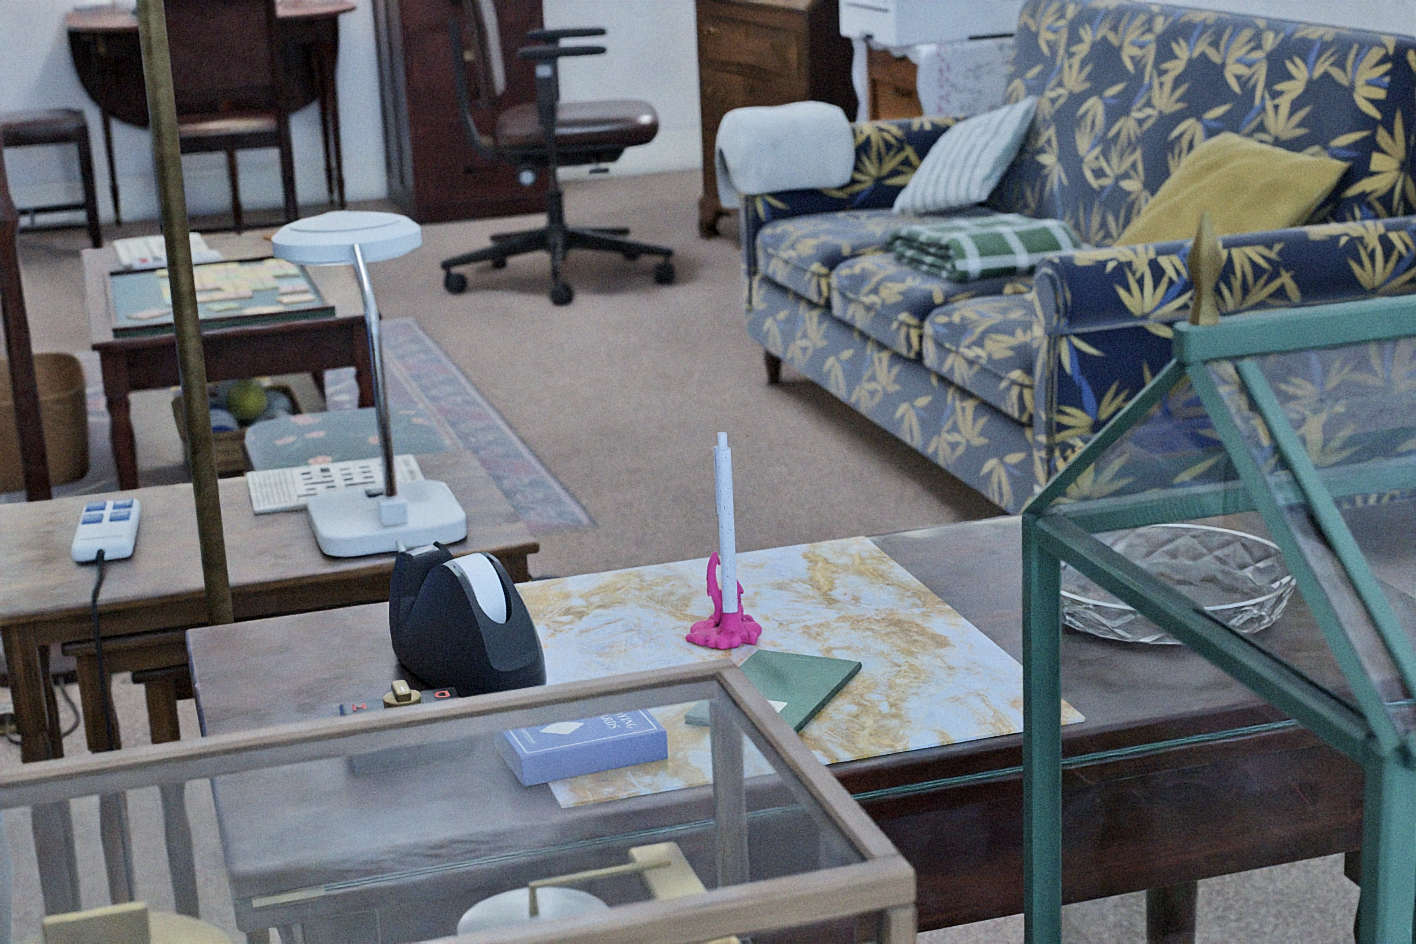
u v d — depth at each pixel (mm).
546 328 5923
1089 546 896
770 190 5007
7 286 3496
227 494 2429
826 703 1404
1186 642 813
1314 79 3854
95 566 2206
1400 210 3724
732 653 1501
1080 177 4641
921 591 1603
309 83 8009
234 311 4056
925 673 1450
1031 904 992
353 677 1500
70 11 7761
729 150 4997
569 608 1604
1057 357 3541
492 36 6457
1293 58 3921
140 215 7990
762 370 5354
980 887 1406
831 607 1580
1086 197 4613
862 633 1526
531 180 6218
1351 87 3752
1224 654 786
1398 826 699
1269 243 3569
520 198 7664
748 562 1684
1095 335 3547
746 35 6526
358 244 2235
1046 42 4867
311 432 3696
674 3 8361
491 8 6491
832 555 1691
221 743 859
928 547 1706
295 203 6840
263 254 4653
